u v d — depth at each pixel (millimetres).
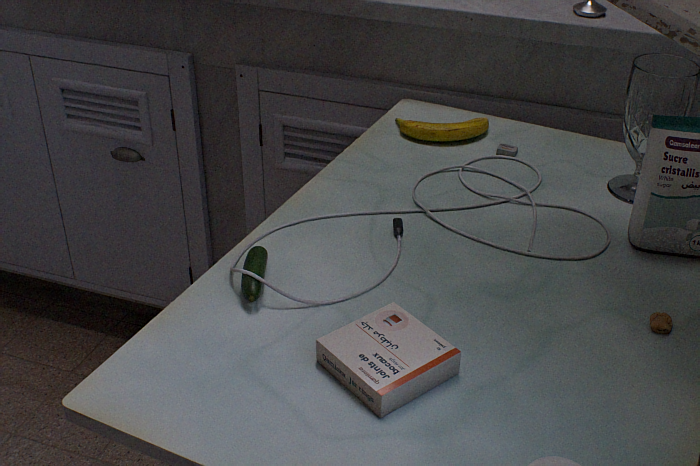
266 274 1010
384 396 797
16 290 2240
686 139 988
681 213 1016
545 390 847
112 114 1725
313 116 1558
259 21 1520
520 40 1376
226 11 1533
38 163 1859
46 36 1674
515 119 1426
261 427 800
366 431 797
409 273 1015
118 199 1832
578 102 1396
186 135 1680
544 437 793
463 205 1152
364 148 1293
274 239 1075
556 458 753
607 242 1069
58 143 1809
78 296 2208
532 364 879
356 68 1502
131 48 1620
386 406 807
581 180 1215
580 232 1097
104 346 2052
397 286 993
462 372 868
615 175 1229
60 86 1720
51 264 2014
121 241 1894
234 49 1567
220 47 1575
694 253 1041
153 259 1889
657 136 997
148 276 1922
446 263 1034
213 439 786
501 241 1077
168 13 1580
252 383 851
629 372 871
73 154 1810
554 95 1403
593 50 1344
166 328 923
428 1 1377
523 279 1007
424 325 884
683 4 762
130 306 2159
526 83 1409
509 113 1424
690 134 988
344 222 1112
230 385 848
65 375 1964
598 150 1296
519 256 1049
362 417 812
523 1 1382
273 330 922
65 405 822
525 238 1084
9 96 1788
